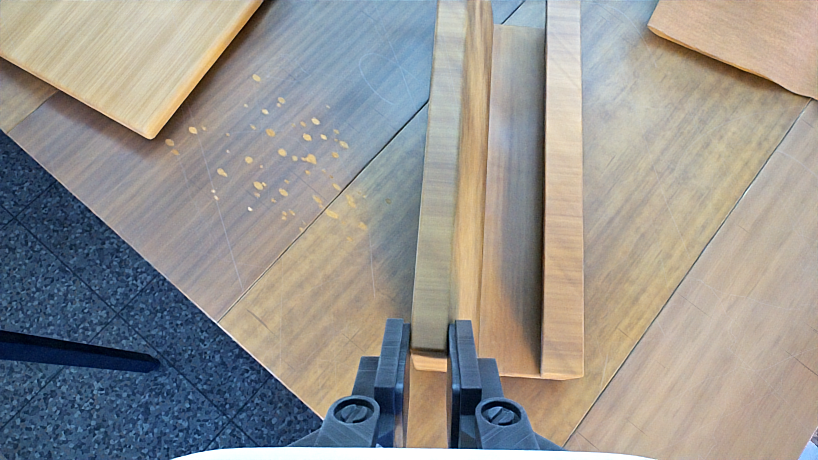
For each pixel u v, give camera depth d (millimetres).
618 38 296
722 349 250
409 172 272
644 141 279
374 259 260
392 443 119
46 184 1320
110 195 266
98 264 1267
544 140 246
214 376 1202
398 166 273
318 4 299
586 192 271
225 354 1215
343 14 298
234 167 272
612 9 302
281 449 82
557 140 243
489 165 263
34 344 809
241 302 253
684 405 243
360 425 110
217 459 80
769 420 242
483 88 237
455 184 163
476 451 82
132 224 262
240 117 279
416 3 300
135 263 1269
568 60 254
